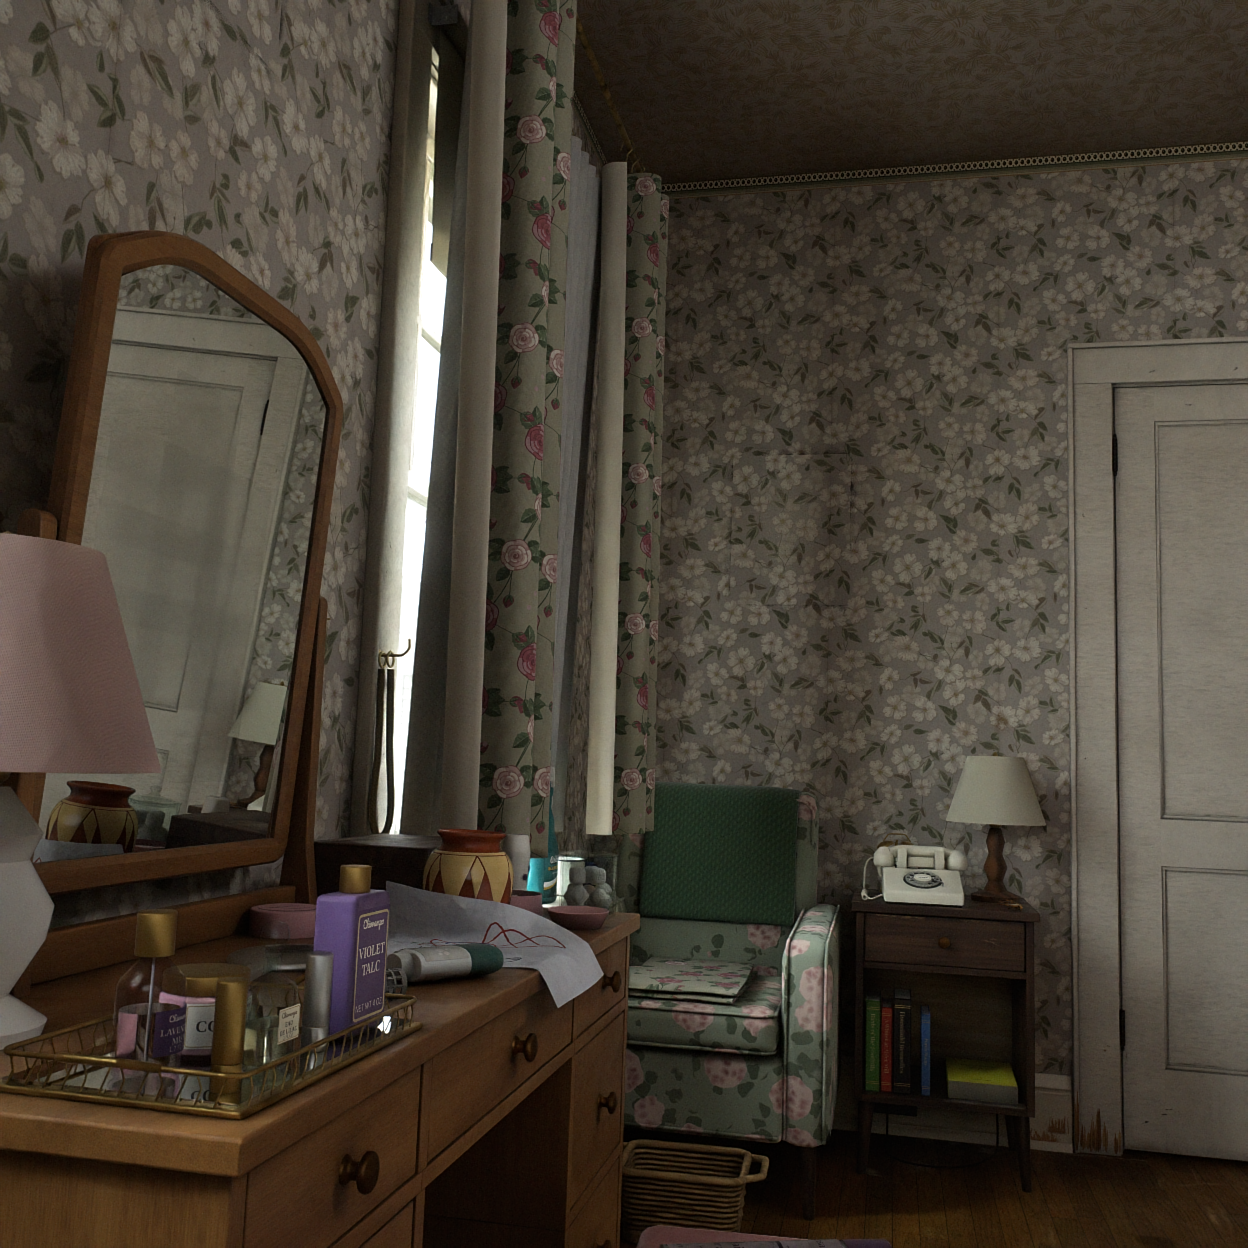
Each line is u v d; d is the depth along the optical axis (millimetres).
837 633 3430
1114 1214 2682
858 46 2979
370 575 1958
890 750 3359
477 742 1811
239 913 1435
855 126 3348
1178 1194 2828
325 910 906
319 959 861
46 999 1035
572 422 2771
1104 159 3429
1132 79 3079
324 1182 810
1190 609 3245
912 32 2915
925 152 3475
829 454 3498
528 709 1883
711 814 3275
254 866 1632
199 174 1489
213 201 1520
